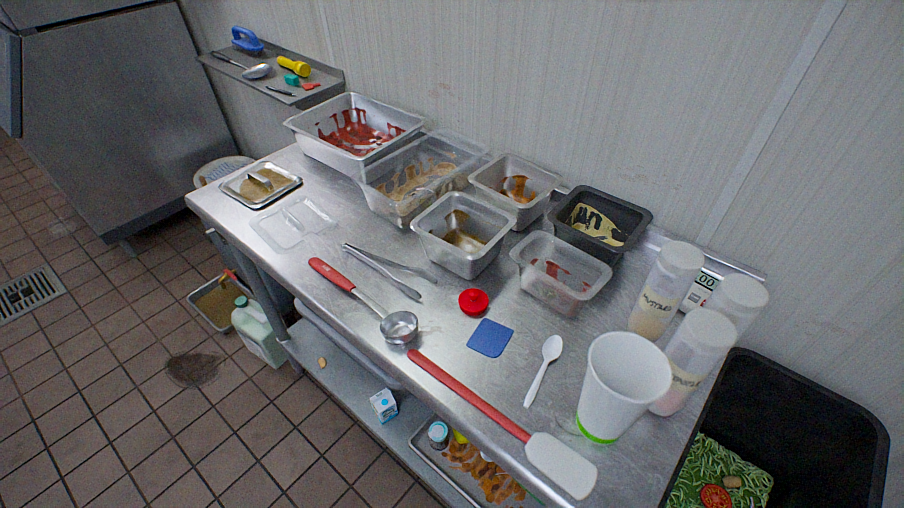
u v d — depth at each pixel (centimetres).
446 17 103.3
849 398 90.0
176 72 197.3
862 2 58.1
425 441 130.8
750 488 100.9
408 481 146.2
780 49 66.4
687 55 74.9
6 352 184.5
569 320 82.3
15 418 163.5
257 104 197.3
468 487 121.6
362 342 79.8
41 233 238.9
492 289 88.0
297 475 147.9
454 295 87.0
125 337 189.1
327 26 133.8
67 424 161.6
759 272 85.1
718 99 75.5
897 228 69.1
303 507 141.0
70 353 183.7
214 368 177.6
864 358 83.5
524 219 96.3
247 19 162.6
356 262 93.9
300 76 145.7
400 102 131.4
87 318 197.2
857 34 60.1
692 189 87.3
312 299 86.9
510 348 78.0
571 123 97.1
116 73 180.6
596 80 87.9
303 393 169.4
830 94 65.4
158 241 233.0
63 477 148.7
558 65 91.5
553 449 64.3
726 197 83.6
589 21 82.4
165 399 168.2
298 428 159.6
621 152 93.0
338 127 132.6
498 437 66.7
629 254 94.7
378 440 156.1
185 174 221.2
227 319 194.5
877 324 78.7
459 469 124.9
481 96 109.6
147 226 218.7
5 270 219.4
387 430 134.3
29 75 161.0
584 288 83.1
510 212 96.3
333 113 129.4
